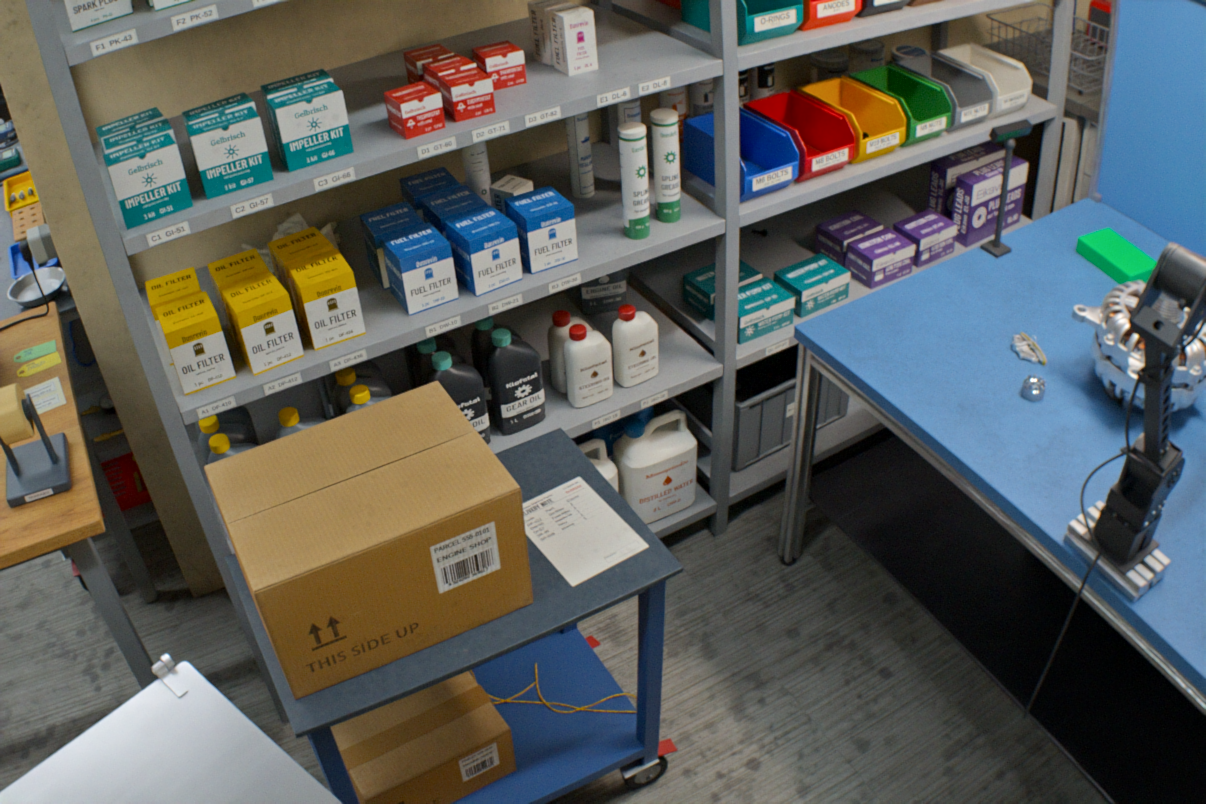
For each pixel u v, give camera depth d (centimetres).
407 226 199.0
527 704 205.4
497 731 184.1
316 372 188.7
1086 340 189.1
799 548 244.9
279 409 241.0
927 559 211.2
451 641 157.2
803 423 220.3
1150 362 114.2
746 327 231.8
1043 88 250.2
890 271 243.0
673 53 193.4
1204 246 201.9
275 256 197.0
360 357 190.6
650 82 184.0
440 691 193.8
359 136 180.1
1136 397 163.3
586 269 200.3
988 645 188.7
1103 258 206.0
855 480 235.5
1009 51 272.7
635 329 219.5
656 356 226.3
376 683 152.6
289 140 169.2
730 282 216.8
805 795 195.0
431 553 146.4
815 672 220.1
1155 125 205.5
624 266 203.6
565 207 195.9
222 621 263.1
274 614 141.0
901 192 280.0
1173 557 139.9
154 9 151.6
